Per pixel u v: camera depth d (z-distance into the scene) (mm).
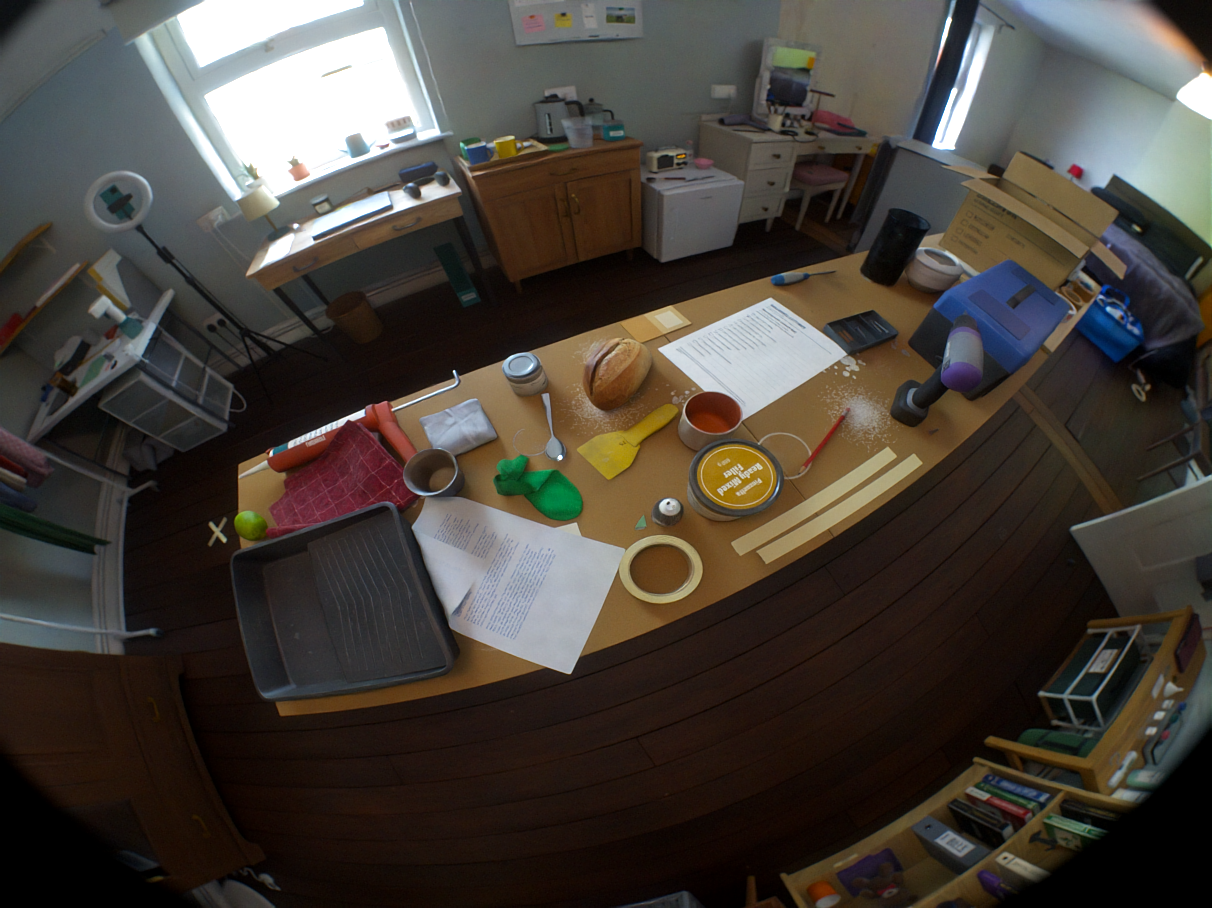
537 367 613
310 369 1756
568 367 679
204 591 1052
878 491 491
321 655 394
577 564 478
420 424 632
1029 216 487
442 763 720
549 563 481
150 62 438
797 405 595
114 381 1079
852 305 728
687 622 993
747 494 430
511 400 646
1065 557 826
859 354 648
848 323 691
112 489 1262
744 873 375
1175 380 992
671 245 1844
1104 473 971
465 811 602
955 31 1057
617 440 581
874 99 1749
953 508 1073
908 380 561
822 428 566
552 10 952
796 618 955
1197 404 933
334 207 1357
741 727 761
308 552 496
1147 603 438
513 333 1756
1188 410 934
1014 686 597
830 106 1763
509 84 1234
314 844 395
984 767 397
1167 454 879
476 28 945
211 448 1504
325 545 474
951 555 974
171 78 586
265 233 1337
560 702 863
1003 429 1223
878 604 931
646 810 603
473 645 416
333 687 338
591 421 610
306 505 532
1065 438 1129
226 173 1077
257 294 1564
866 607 934
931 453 514
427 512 534
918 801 424
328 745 719
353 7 749
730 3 1040
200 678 801
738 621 976
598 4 967
